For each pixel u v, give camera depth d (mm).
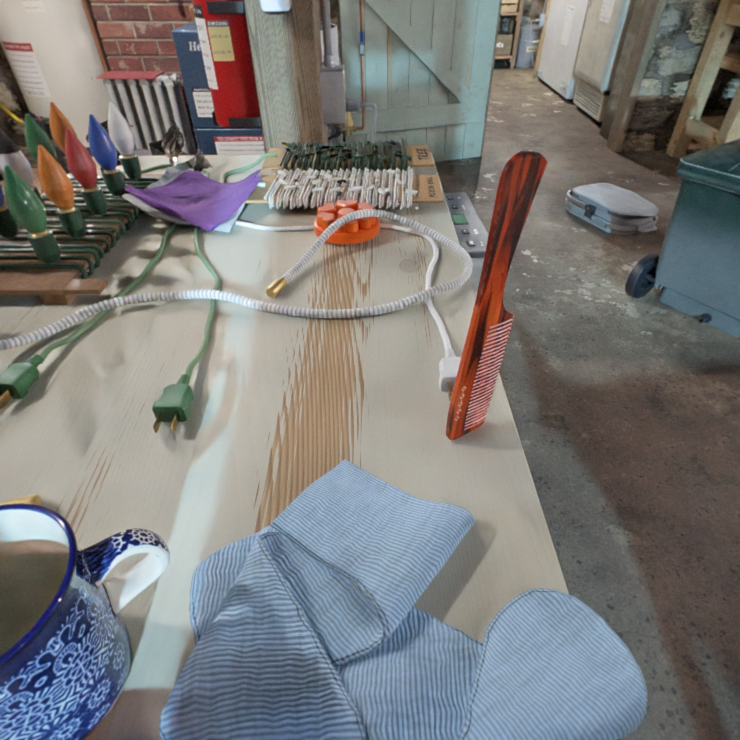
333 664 255
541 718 228
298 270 565
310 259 599
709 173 1622
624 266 2306
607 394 1656
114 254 614
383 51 2929
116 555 232
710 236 1731
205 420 396
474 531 317
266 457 366
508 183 262
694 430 1530
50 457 370
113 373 442
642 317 1992
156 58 2797
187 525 324
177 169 761
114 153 650
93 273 557
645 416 1578
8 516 229
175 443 378
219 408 406
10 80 3282
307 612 271
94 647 223
